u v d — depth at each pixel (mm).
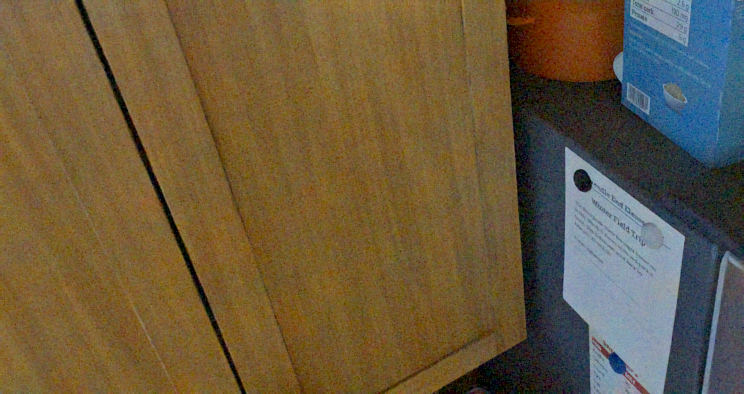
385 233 812
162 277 654
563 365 1066
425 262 873
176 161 616
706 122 736
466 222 889
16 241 568
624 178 743
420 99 762
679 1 721
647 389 849
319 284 782
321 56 668
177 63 582
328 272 783
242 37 613
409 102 755
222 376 744
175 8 569
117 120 571
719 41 679
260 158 673
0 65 512
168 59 576
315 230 748
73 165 565
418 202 824
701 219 647
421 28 725
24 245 573
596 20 895
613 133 828
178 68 584
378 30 694
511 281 987
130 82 565
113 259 618
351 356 861
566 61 934
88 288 621
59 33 521
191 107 604
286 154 688
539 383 1189
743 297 630
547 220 942
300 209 725
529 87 945
